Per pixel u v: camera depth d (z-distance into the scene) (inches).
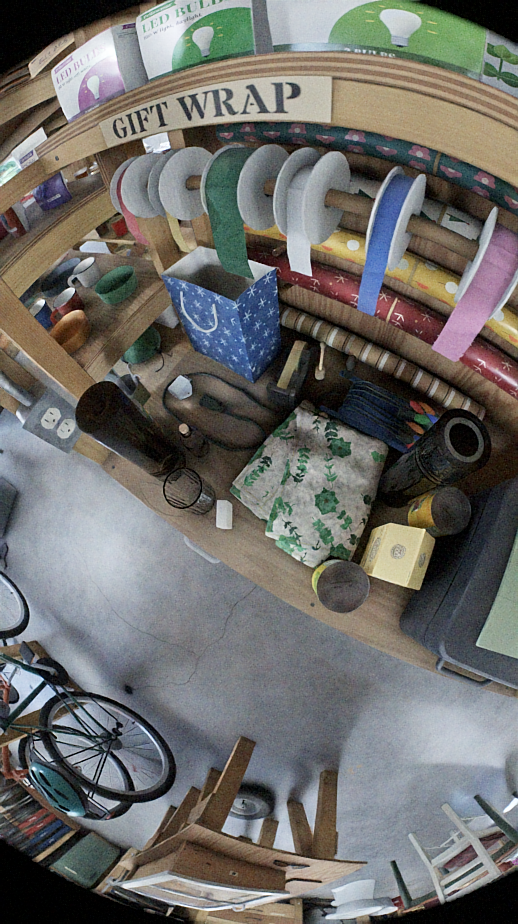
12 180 4.49
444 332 7.74
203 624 48.40
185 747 38.68
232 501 20.81
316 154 5.92
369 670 44.27
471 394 21.18
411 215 5.91
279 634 47.54
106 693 42.45
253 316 17.90
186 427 18.41
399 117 2.34
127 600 49.83
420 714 39.69
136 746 37.84
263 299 17.57
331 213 7.49
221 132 9.48
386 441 20.43
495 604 11.57
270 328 20.75
